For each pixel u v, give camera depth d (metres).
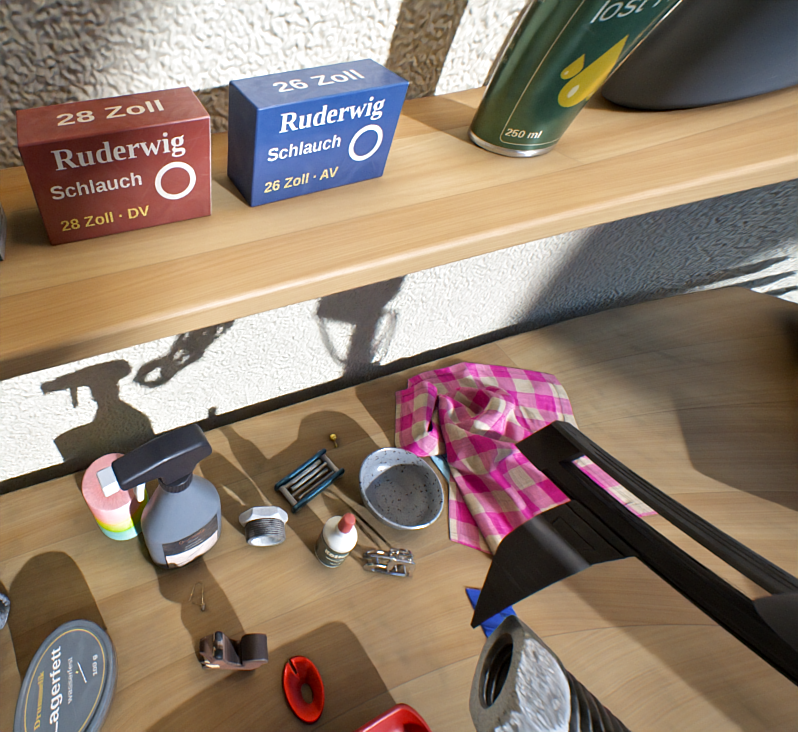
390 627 0.510
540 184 0.315
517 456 0.631
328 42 0.353
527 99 0.314
